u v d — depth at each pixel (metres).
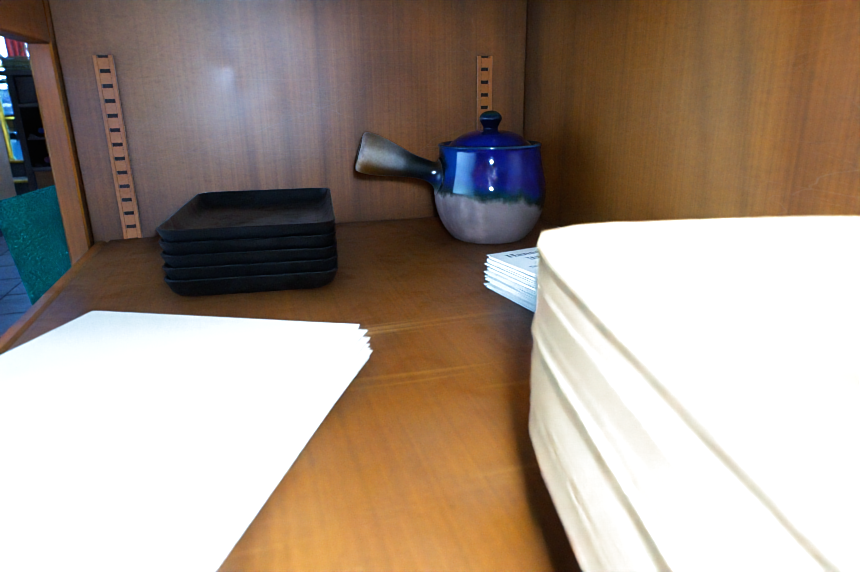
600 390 0.105
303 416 0.228
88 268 0.479
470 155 0.503
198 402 0.228
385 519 0.190
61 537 0.158
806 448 0.133
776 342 0.172
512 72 0.645
